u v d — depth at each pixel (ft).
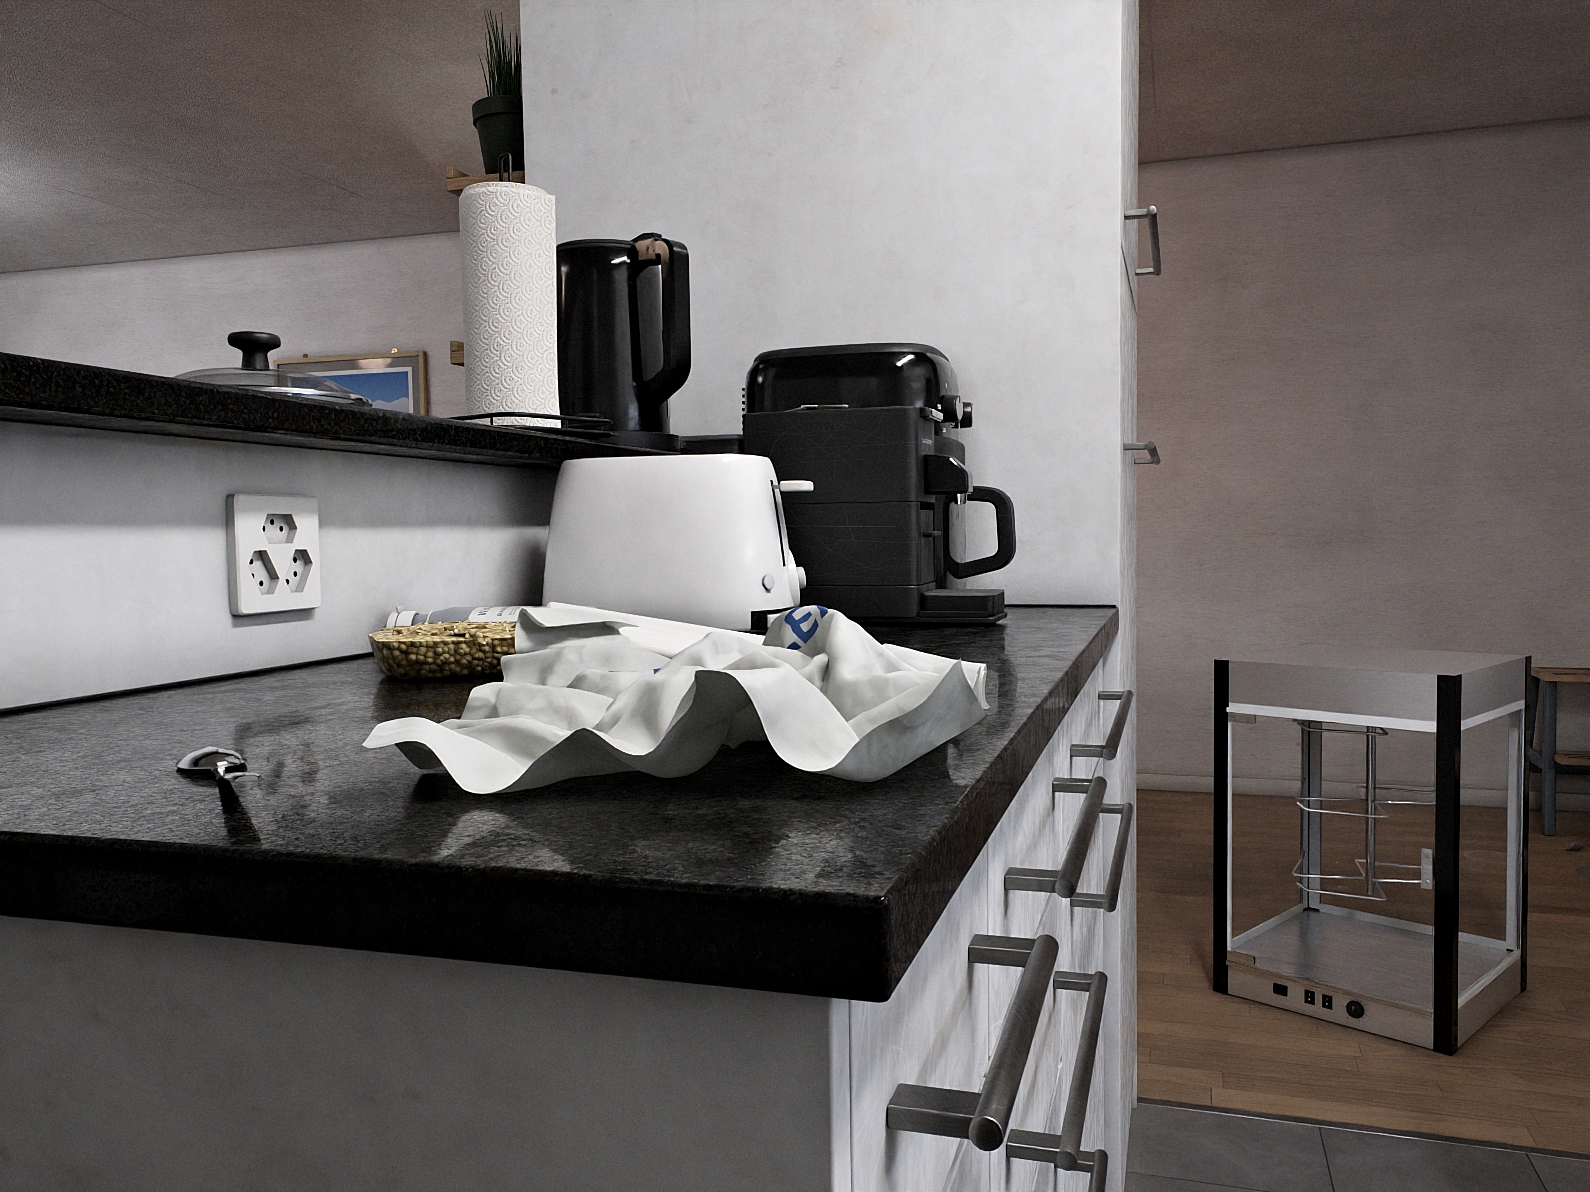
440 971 1.284
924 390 4.542
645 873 1.178
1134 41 6.115
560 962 1.189
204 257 19.171
